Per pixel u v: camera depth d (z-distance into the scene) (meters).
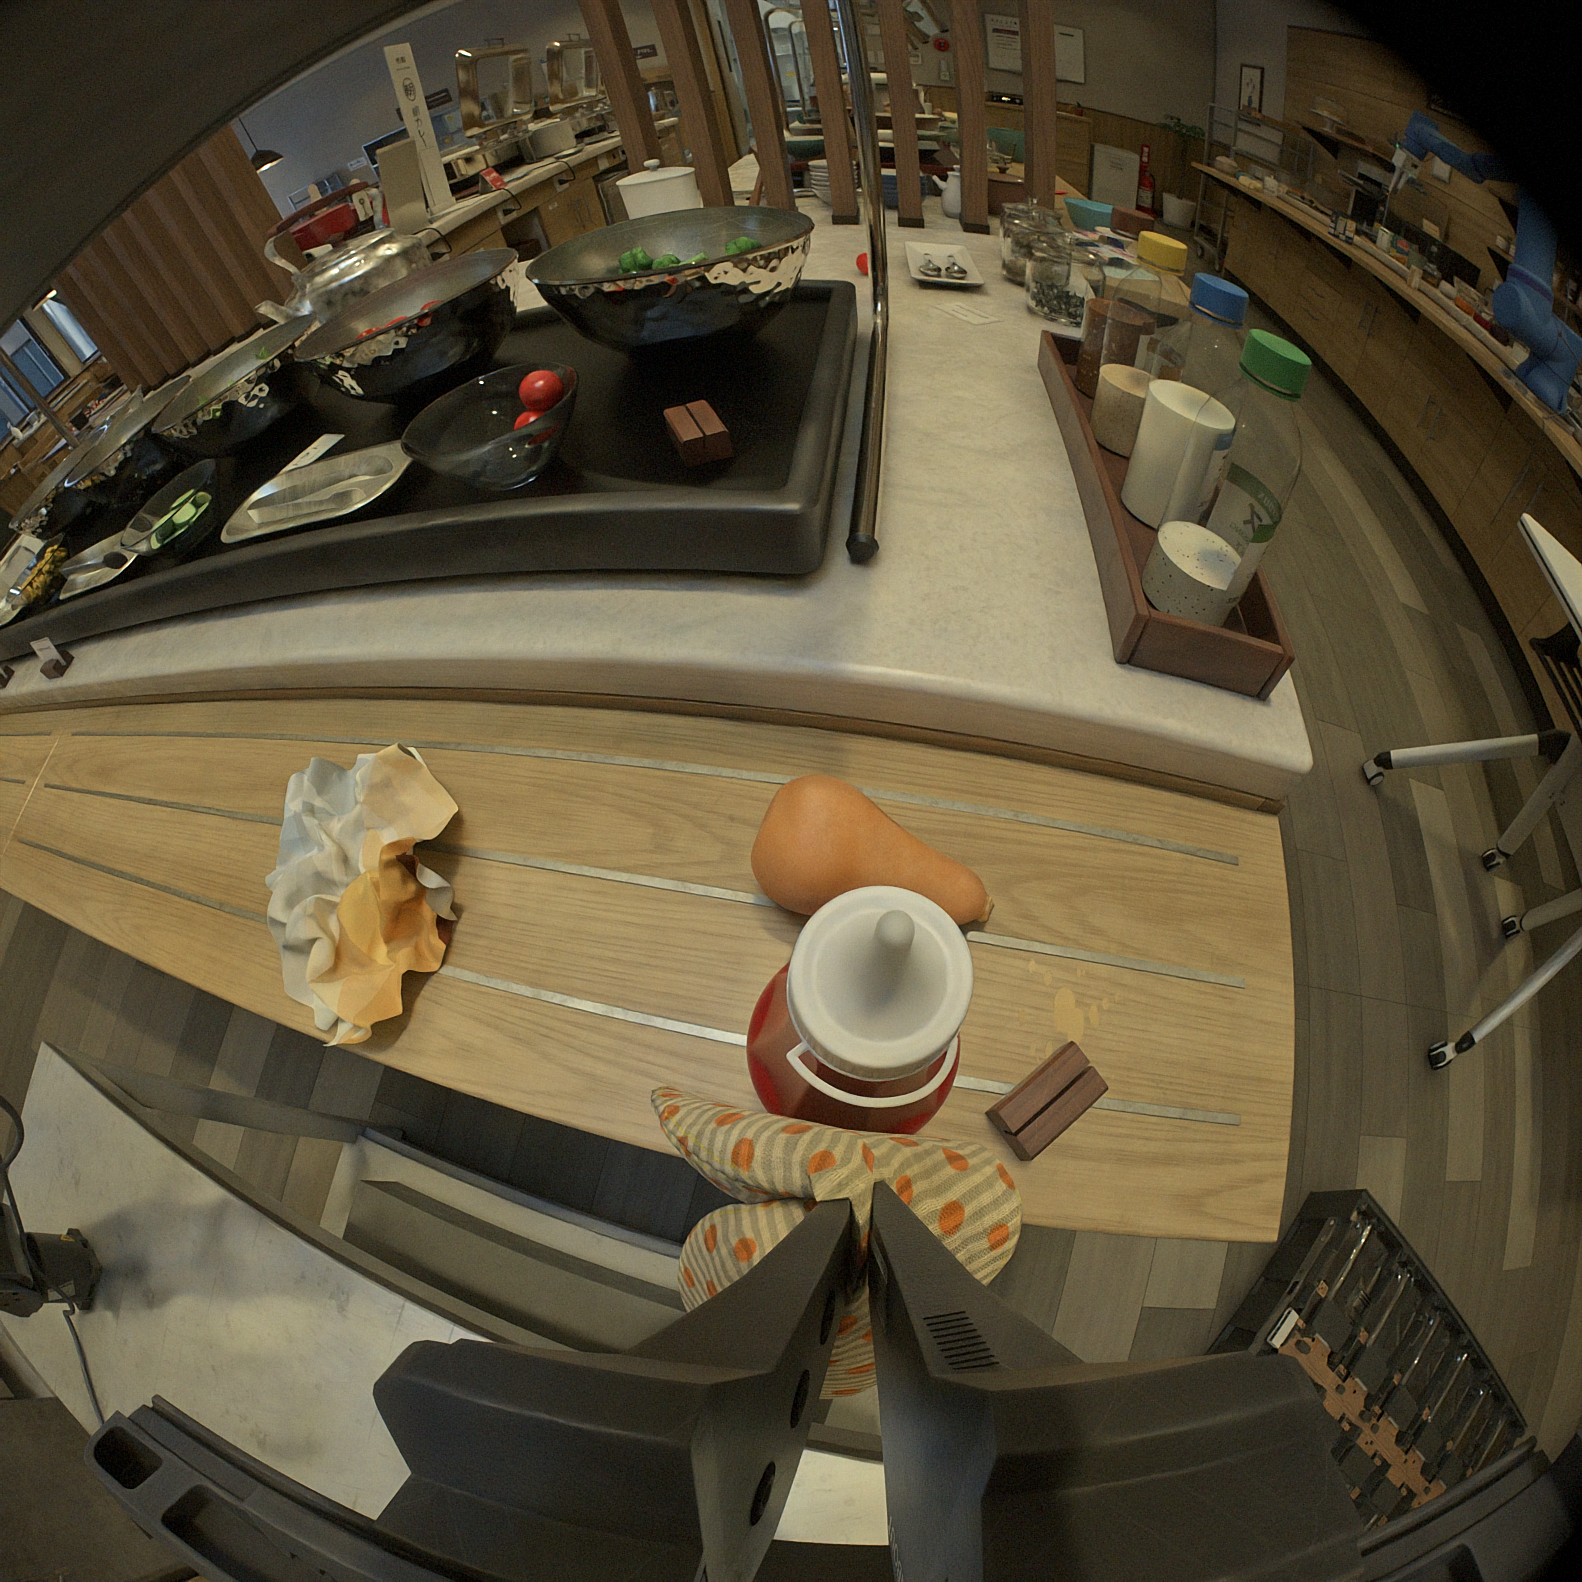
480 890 0.392
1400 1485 0.311
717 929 0.351
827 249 0.629
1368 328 0.967
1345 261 0.881
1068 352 0.400
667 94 3.017
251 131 3.098
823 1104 0.197
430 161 1.110
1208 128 1.214
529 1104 0.336
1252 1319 0.626
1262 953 0.271
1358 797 0.917
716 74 2.758
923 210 0.698
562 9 2.188
